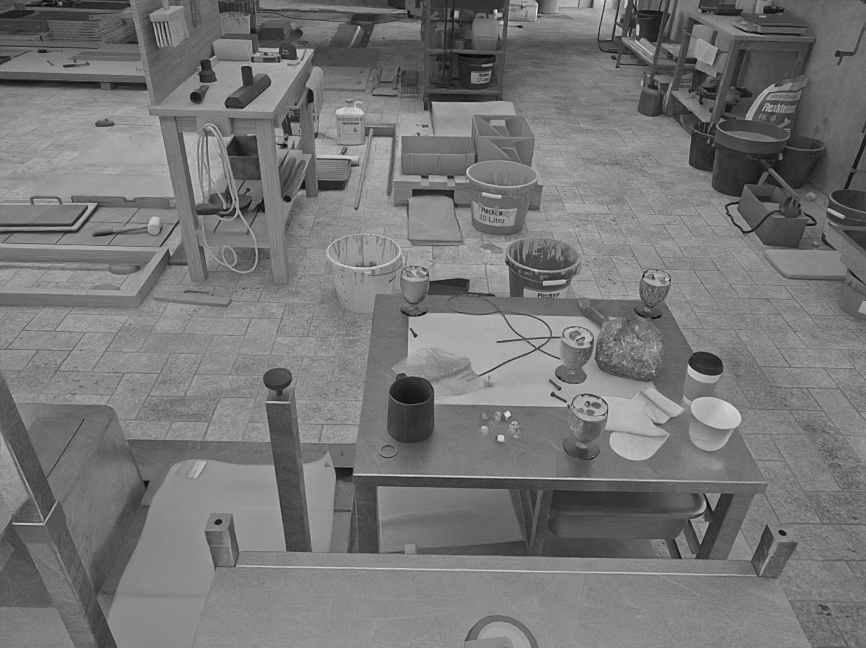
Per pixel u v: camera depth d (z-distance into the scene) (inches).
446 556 37.42
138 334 100.75
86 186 146.62
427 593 35.46
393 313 63.30
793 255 125.79
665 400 53.15
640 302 66.21
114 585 62.96
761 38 158.21
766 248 130.36
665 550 70.67
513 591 35.70
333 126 185.95
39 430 64.13
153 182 149.49
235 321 104.34
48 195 142.10
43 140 170.26
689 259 125.67
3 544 25.40
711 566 37.34
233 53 120.85
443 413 51.53
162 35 93.03
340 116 168.94
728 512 49.16
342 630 33.60
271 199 105.48
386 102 206.95
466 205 142.06
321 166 155.58
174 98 100.79
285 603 34.75
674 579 36.58
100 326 102.23
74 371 92.98
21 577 59.21
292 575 36.15
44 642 58.77
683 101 188.47
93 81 208.48
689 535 55.02
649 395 53.62
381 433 49.47
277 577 36.02
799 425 87.68
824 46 155.82
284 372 40.41
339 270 102.79
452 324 61.82
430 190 149.93
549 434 49.87
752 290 116.66
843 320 109.33
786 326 107.38
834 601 66.15
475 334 60.57
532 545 51.75
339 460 75.96
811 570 69.08
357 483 46.42
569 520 52.75
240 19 257.14
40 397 88.26
